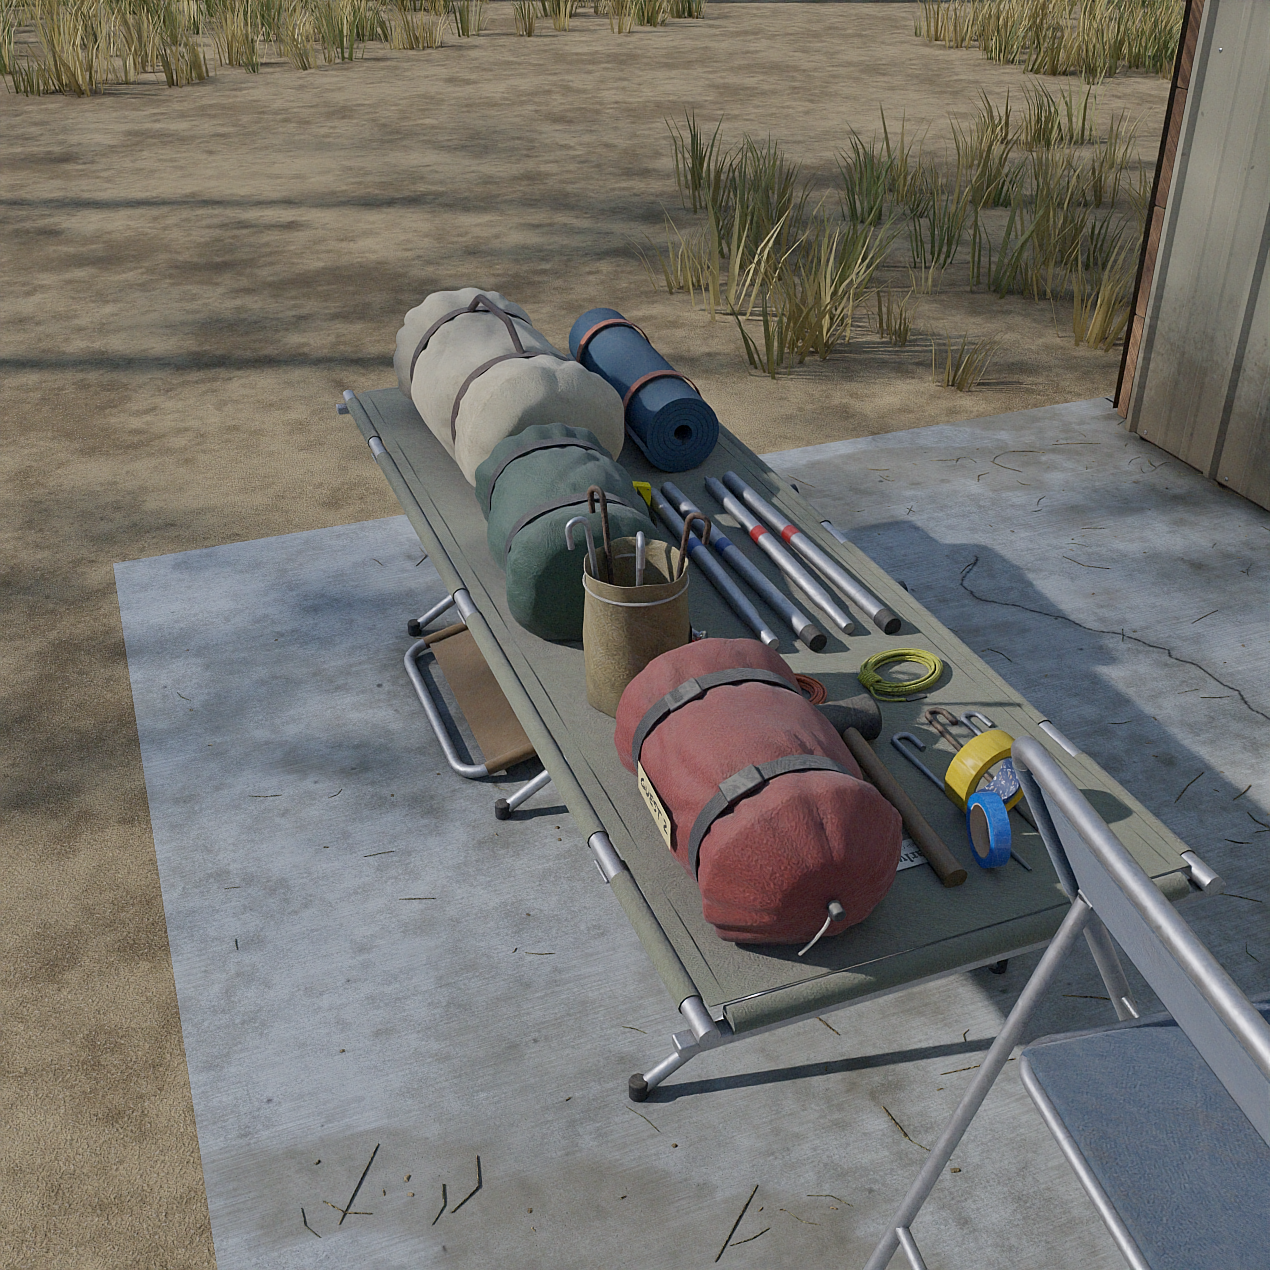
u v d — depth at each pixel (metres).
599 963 2.120
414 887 2.265
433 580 3.117
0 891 2.261
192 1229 1.738
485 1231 1.733
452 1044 1.987
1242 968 2.108
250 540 3.280
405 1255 1.706
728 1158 1.823
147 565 3.179
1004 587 3.083
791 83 7.949
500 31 9.525
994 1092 1.912
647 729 1.680
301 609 3.011
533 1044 1.986
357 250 5.239
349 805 2.444
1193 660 2.830
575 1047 1.981
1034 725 1.914
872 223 5.019
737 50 8.868
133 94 7.736
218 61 8.591
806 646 2.096
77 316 4.621
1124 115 7.203
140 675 2.795
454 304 2.718
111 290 4.848
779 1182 1.792
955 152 6.530
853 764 1.616
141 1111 1.891
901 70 8.275
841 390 4.057
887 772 1.774
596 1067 1.951
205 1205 1.767
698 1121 1.873
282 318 4.598
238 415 3.913
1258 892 2.249
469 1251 1.710
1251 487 3.377
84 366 4.236
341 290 4.841
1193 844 2.349
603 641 1.863
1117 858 1.090
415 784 2.493
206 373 4.184
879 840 1.492
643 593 1.821
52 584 3.108
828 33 9.416
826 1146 1.838
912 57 8.639
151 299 4.766
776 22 9.822
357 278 4.954
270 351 4.340
